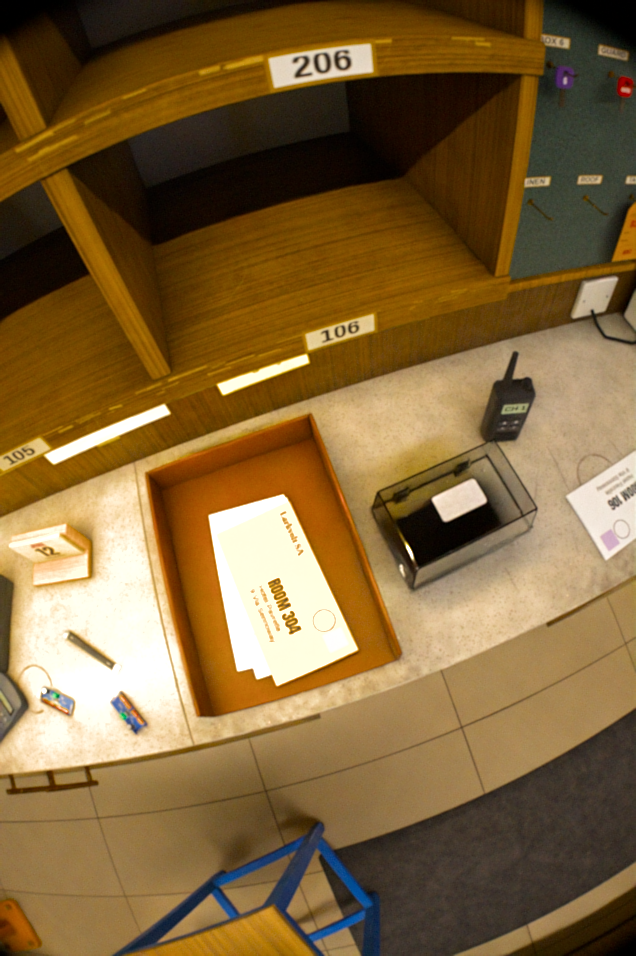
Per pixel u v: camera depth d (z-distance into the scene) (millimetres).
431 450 697
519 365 743
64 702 596
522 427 654
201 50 142
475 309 679
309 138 381
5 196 138
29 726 587
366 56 133
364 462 702
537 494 648
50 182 144
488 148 207
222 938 548
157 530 631
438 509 537
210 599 639
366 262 288
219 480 713
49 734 581
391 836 1186
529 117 169
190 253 316
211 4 231
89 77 161
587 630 1367
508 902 1017
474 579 612
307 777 1302
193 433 742
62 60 149
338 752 1325
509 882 1051
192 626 626
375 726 1346
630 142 408
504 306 689
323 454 648
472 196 250
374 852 1167
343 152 361
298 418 675
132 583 667
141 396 271
